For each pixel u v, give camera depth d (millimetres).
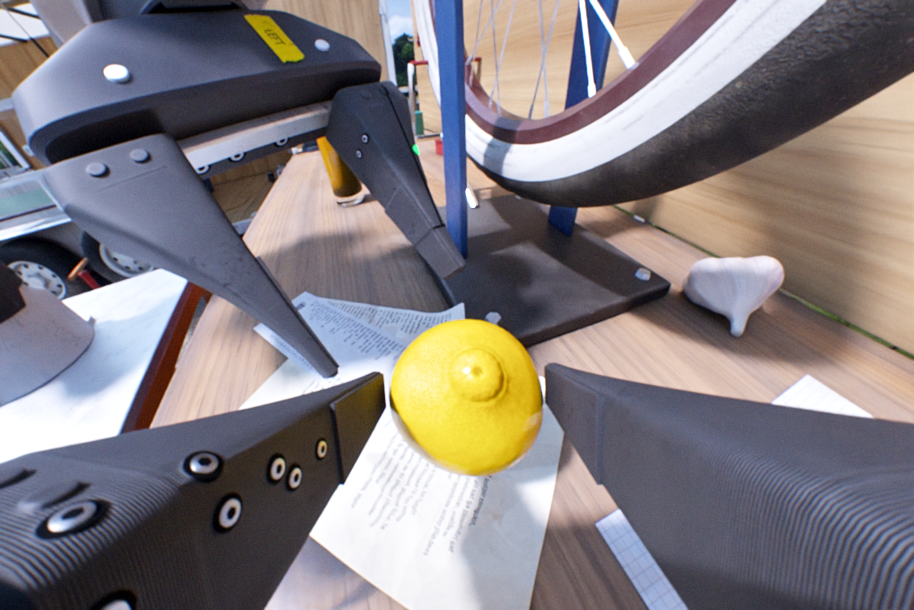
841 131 167
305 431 50
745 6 68
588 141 144
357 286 295
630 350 198
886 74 55
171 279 461
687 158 102
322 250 368
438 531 125
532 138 201
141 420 263
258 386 205
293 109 102
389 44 1595
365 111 105
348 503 138
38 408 255
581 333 217
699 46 84
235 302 81
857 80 58
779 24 62
